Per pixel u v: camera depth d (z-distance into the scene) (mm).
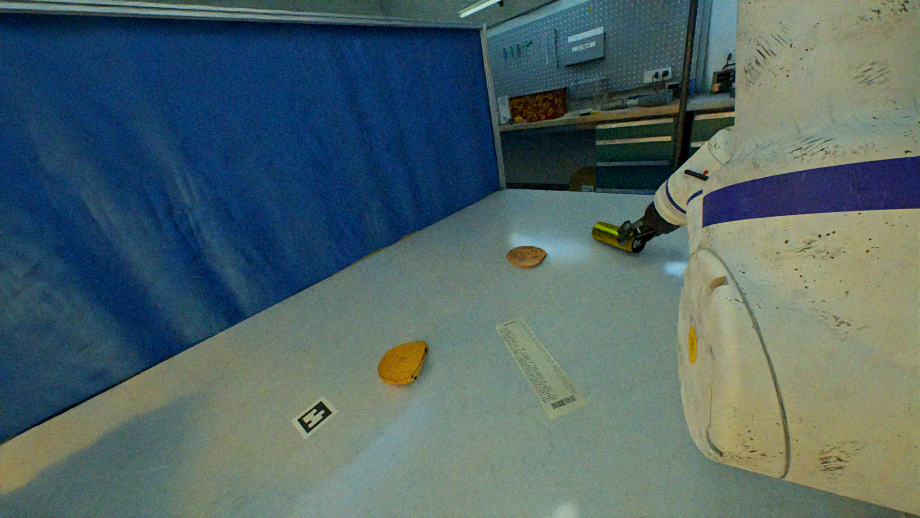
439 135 1218
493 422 434
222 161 738
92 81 581
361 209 1028
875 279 157
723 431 185
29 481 482
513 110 3003
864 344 157
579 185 2768
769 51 214
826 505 297
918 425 146
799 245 178
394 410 481
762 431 174
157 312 707
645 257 747
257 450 460
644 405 417
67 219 589
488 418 441
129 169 631
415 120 1116
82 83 573
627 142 2099
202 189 714
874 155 159
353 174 984
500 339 581
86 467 487
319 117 886
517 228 1050
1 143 524
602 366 486
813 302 172
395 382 510
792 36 201
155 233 671
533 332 581
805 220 177
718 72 1932
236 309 812
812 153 176
